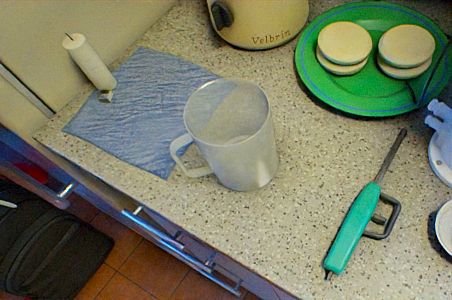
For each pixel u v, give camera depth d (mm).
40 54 490
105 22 548
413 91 511
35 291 1109
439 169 463
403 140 496
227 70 560
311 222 449
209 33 595
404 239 436
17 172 571
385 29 578
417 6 607
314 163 484
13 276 1016
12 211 988
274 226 448
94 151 503
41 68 499
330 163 484
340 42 516
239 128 512
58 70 520
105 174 487
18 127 509
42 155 586
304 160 487
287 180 475
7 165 553
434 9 603
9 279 1011
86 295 1309
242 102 532
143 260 1358
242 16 515
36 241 1035
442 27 585
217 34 594
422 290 410
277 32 545
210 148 500
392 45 513
